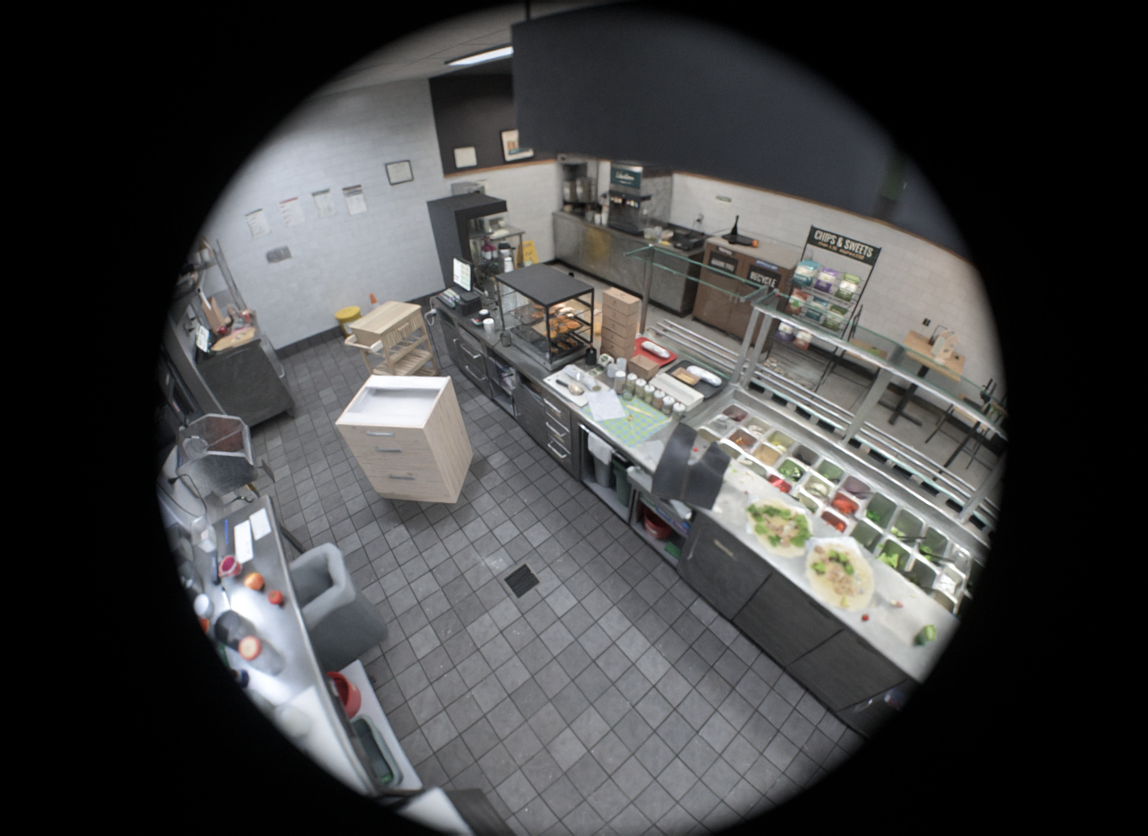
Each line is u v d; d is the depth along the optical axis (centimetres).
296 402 368.4
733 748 166.9
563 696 188.0
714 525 174.3
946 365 288.2
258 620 128.1
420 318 340.4
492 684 191.8
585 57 92.9
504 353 276.3
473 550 251.3
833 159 64.2
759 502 178.6
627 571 240.5
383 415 229.2
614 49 85.4
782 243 403.9
